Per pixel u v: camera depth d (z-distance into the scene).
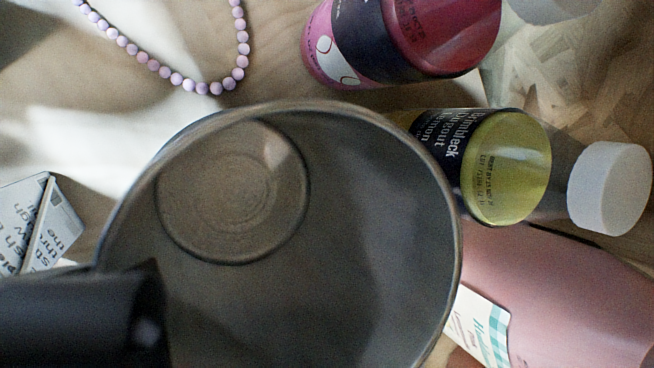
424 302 0.142
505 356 0.244
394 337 0.146
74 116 0.223
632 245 0.354
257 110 0.090
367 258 0.187
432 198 0.129
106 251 0.082
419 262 0.149
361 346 0.154
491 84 0.498
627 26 0.311
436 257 0.139
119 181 0.242
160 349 0.084
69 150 0.226
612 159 0.135
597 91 0.369
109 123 0.232
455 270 0.129
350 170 0.192
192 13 0.239
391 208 0.165
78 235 0.220
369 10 0.162
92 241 0.242
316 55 0.238
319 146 0.211
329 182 0.235
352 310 0.176
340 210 0.225
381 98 0.309
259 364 0.155
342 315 0.177
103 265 0.083
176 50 0.240
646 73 0.317
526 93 0.453
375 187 0.172
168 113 0.246
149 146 0.245
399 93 0.315
